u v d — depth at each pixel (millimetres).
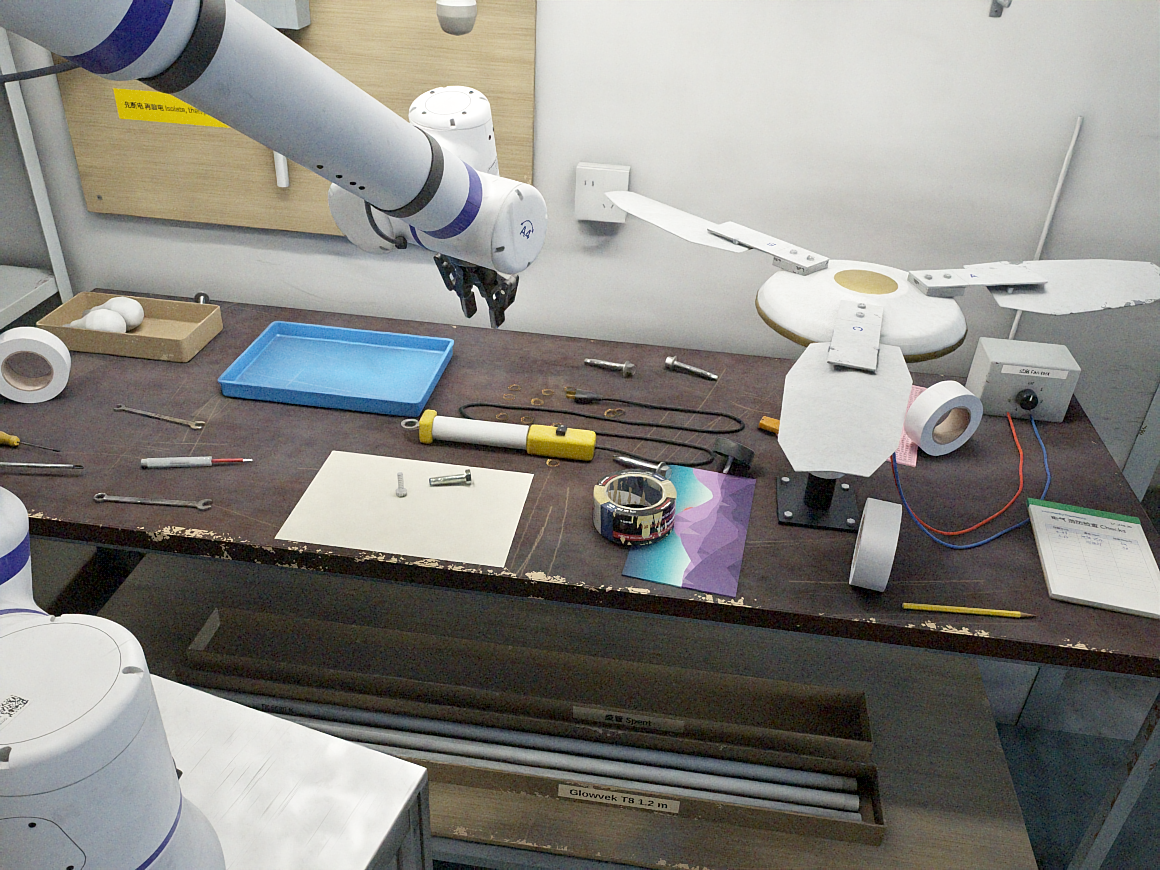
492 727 1698
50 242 1770
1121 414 1715
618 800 1589
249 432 1432
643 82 1527
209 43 688
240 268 1797
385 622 1946
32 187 1706
